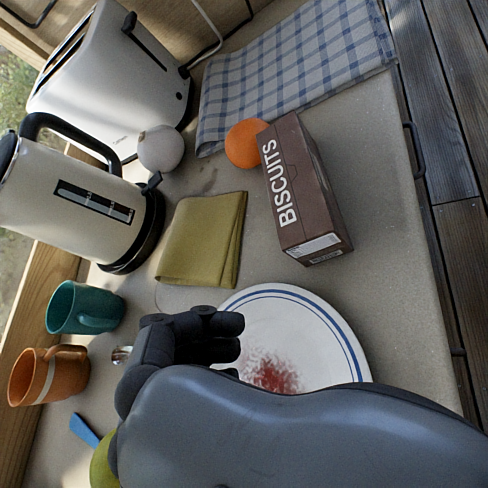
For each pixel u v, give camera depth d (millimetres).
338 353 250
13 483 463
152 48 490
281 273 322
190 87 557
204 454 70
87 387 458
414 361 226
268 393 80
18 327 503
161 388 84
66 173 386
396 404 63
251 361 303
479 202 946
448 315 898
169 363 109
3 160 337
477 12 1161
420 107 1170
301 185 272
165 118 517
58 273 572
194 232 405
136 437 81
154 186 467
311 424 64
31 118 412
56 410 486
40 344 526
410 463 54
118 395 91
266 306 308
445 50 1188
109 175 451
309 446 61
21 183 348
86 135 478
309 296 278
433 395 213
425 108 1157
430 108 1145
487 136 996
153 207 492
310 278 300
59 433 461
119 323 465
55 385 417
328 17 405
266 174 303
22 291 517
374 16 359
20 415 485
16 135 374
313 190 263
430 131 1115
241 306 323
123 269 477
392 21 1393
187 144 523
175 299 408
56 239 407
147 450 78
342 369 244
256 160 369
